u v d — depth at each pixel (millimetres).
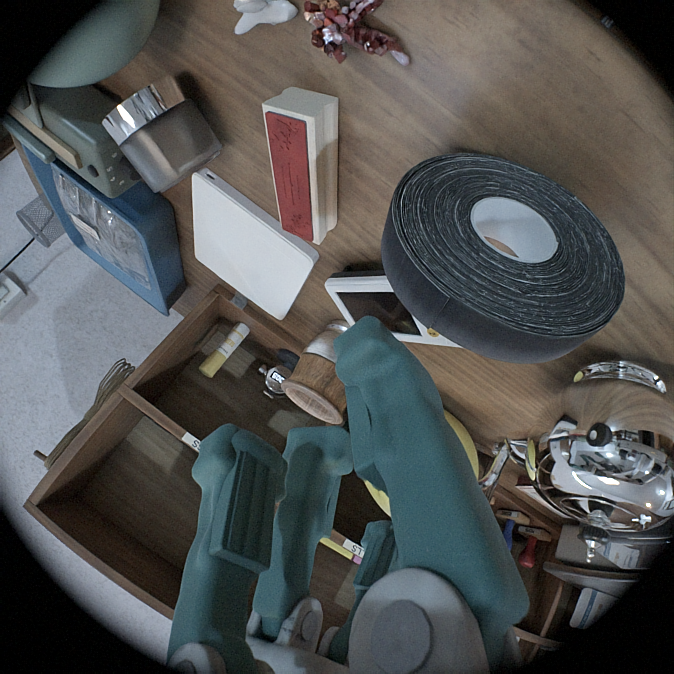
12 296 638
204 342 622
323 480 129
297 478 126
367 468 65
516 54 144
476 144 187
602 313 132
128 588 340
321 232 268
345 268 323
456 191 161
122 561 380
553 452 211
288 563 106
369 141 220
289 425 638
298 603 102
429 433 61
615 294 139
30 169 610
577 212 165
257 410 628
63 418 625
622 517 190
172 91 233
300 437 140
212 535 80
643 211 163
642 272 186
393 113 197
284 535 113
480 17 140
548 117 157
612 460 182
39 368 640
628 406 196
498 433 423
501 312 126
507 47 144
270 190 304
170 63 247
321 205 249
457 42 153
